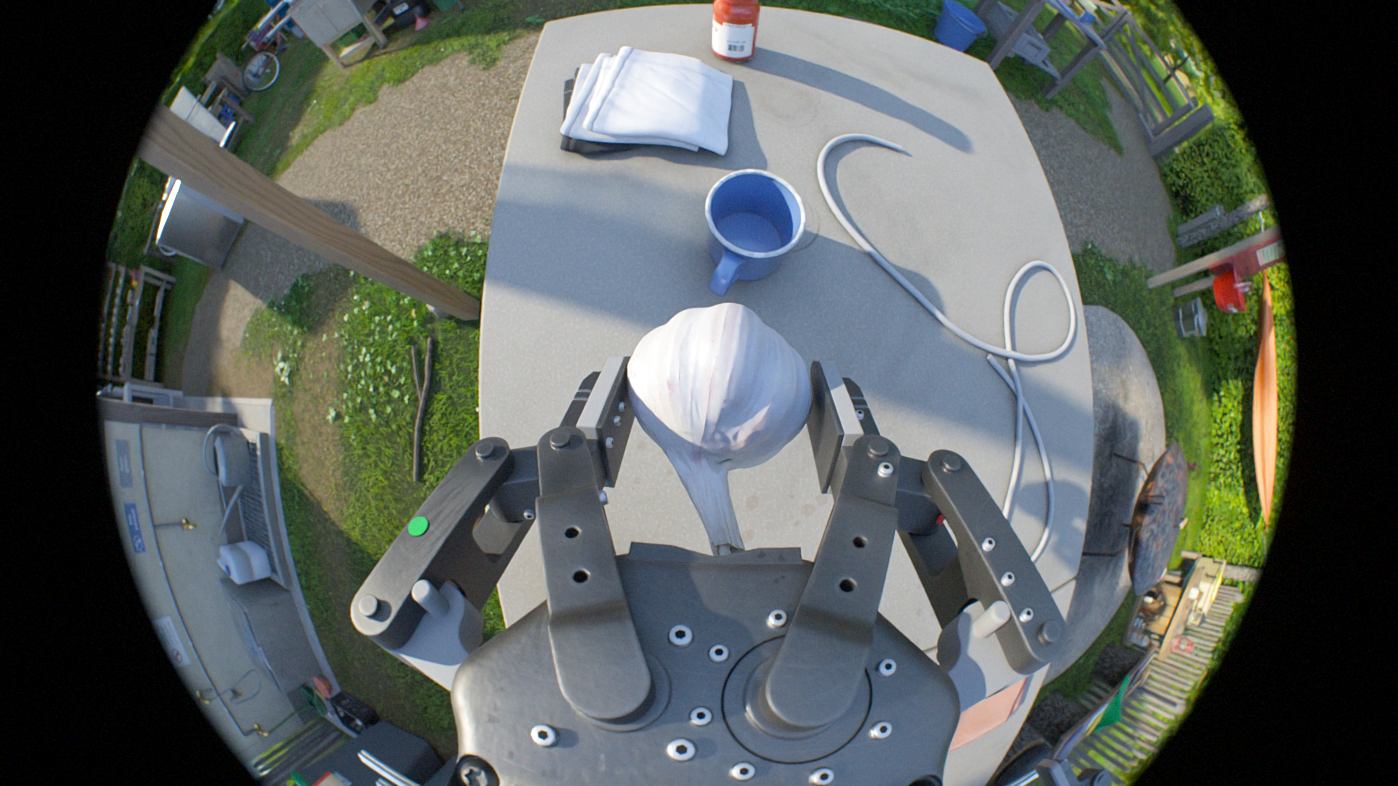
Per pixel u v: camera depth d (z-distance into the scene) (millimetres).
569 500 67
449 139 1241
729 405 98
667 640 50
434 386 1131
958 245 290
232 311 1168
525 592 258
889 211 292
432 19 1359
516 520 89
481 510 74
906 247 289
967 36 1183
